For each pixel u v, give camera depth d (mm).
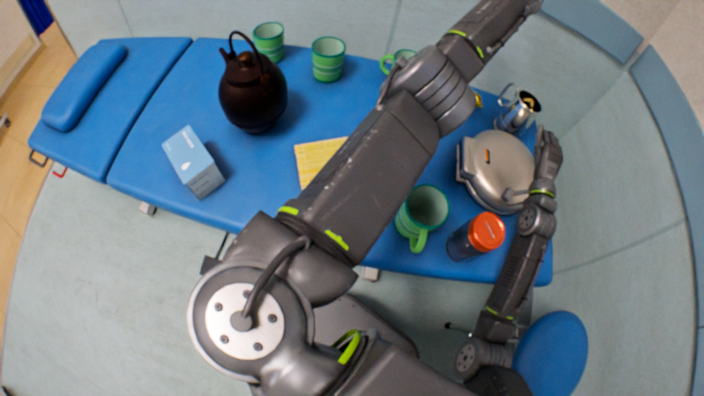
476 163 610
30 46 1491
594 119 841
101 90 725
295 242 198
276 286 184
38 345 633
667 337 273
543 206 455
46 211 1017
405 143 259
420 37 869
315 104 746
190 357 867
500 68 881
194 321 162
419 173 262
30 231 929
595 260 702
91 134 640
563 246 917
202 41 852
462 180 635
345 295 854
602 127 788
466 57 320
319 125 715
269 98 566
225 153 655
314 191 243
